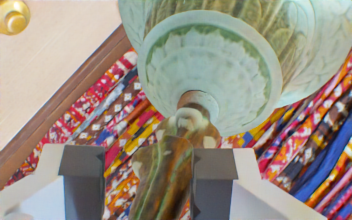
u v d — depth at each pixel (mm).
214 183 148
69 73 574
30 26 534
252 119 211
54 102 1511
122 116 1439
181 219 1185
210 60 195
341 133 1052
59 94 1509
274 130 1162
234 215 149
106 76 1528
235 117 204
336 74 1132
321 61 244
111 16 567
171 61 200
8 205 132
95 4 554
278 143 1121
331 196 1013
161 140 175
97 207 153
